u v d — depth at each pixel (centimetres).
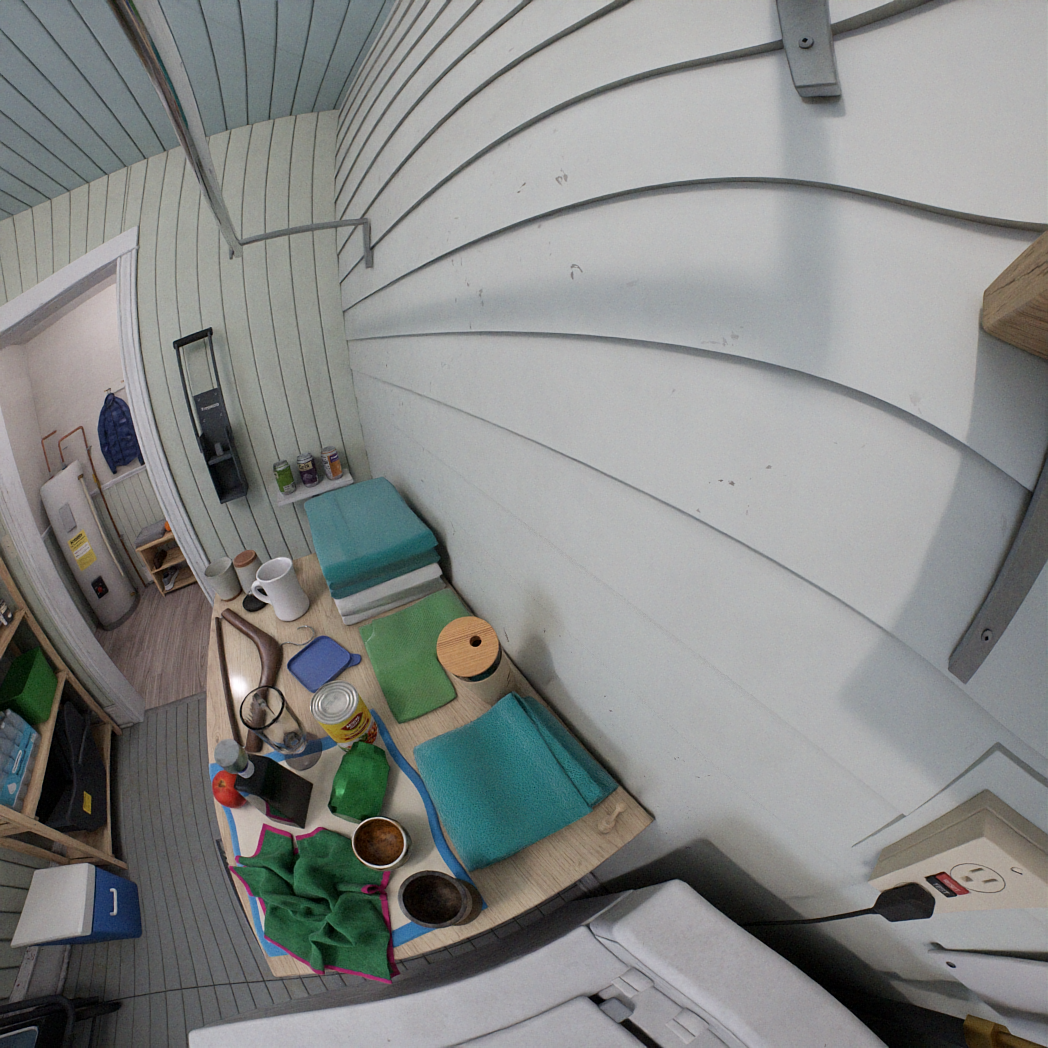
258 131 51.8
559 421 33.1
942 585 9.3
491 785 39.8
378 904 27.1
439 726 52.3
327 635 68.6
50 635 65.9
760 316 14.9
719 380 19.1
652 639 31.7
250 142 53.4
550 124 18.8
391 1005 12.0
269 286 92.6
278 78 28.8
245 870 24.1
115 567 169.8
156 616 183.0
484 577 64.2
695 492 22.9
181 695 134.5
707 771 28.8
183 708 128.0
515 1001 14.5
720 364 18.7
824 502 15.4
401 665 60.8
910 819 7.6
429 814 39.8
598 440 29.5
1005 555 5.1
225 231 34.4
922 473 9.9
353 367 116.5
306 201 82.8
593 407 29.0
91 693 87.3
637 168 15.8
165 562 199.8
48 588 64.2
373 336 81.0
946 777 6.3
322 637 67.1
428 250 43.2
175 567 219.7
